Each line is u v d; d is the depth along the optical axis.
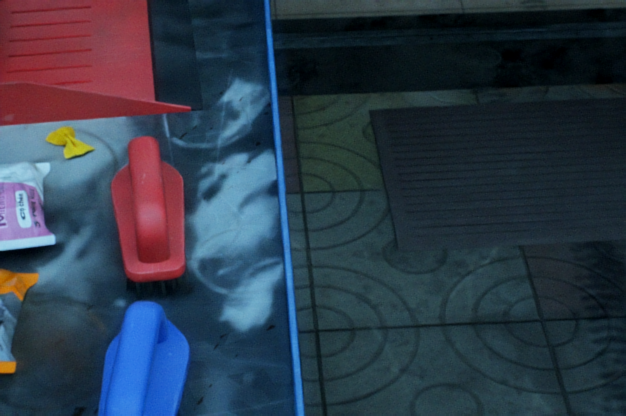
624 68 3.081
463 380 2.301
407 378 2.304
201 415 1.011
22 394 1.028
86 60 1.397
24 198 1.148
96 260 1.152
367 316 2.427
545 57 3.118
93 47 1.417
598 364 2.331
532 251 2.570
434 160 2.792
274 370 1.048
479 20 3.250
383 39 3.173
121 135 1.297
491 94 2.997
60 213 1.202
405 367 2.325
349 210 2.669
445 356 2.346
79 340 1.074
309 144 2.846
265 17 1.420
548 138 2.854
